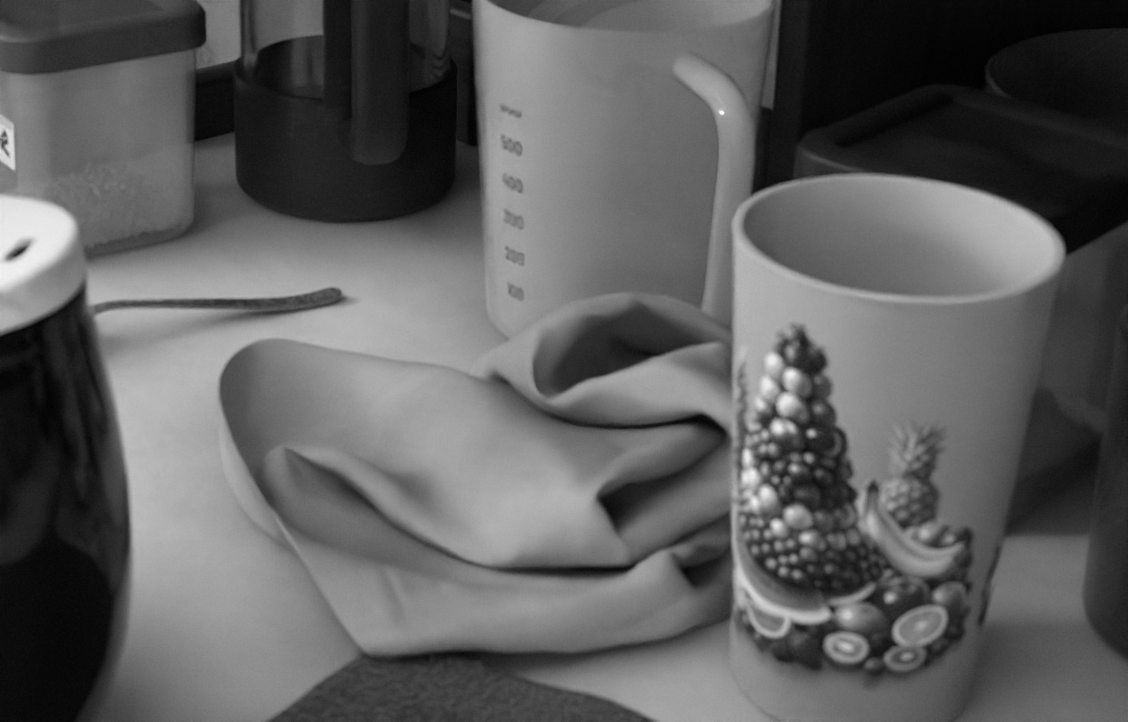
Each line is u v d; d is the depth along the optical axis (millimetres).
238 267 824
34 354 469
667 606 593
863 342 508
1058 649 606
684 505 629
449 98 873
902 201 572
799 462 531
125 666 583
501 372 697
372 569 590
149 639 595
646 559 605
